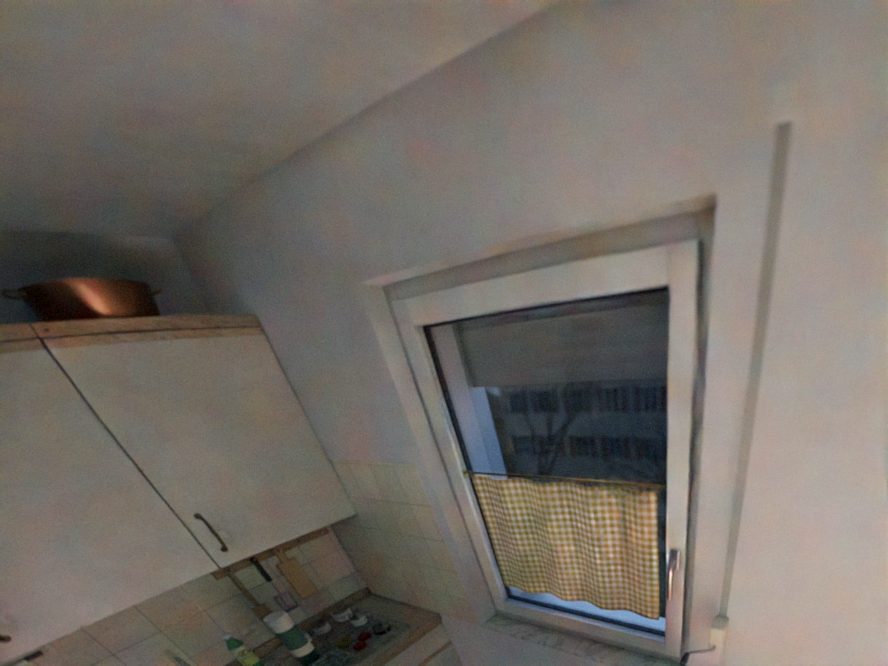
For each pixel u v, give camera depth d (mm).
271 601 1626
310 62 537
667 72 495
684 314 716
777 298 608
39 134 548
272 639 1651
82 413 875
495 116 604
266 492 1287
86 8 370
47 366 803
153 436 1005
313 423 1354
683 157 547
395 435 1204
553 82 548
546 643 1520
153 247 1064
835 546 818
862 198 497
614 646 1477
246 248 995
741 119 497
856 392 640
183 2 395
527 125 596
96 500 935
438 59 573
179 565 1123
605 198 619
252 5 422
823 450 717
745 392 714
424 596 1790
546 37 517
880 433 660
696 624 1140
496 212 698
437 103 623
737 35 447
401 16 481
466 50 561
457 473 1255
